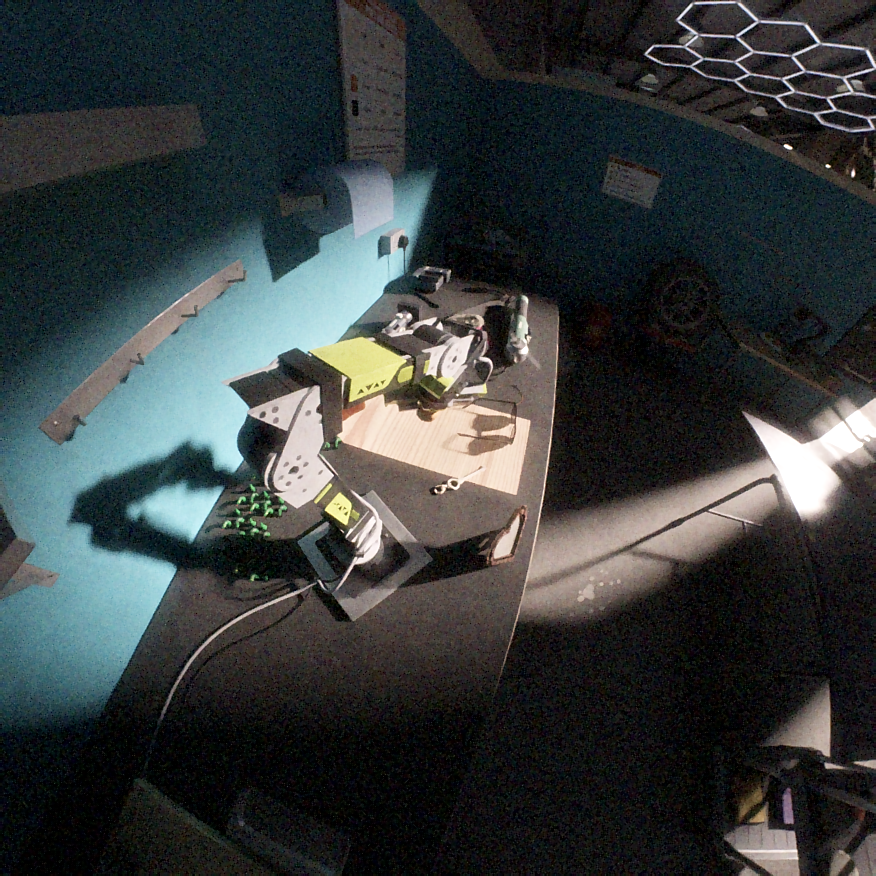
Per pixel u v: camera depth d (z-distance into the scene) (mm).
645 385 2365
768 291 1582
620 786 717
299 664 450
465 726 397
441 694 437
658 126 1171
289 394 223
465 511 675
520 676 1106
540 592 1363
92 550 319
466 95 1181
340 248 853
